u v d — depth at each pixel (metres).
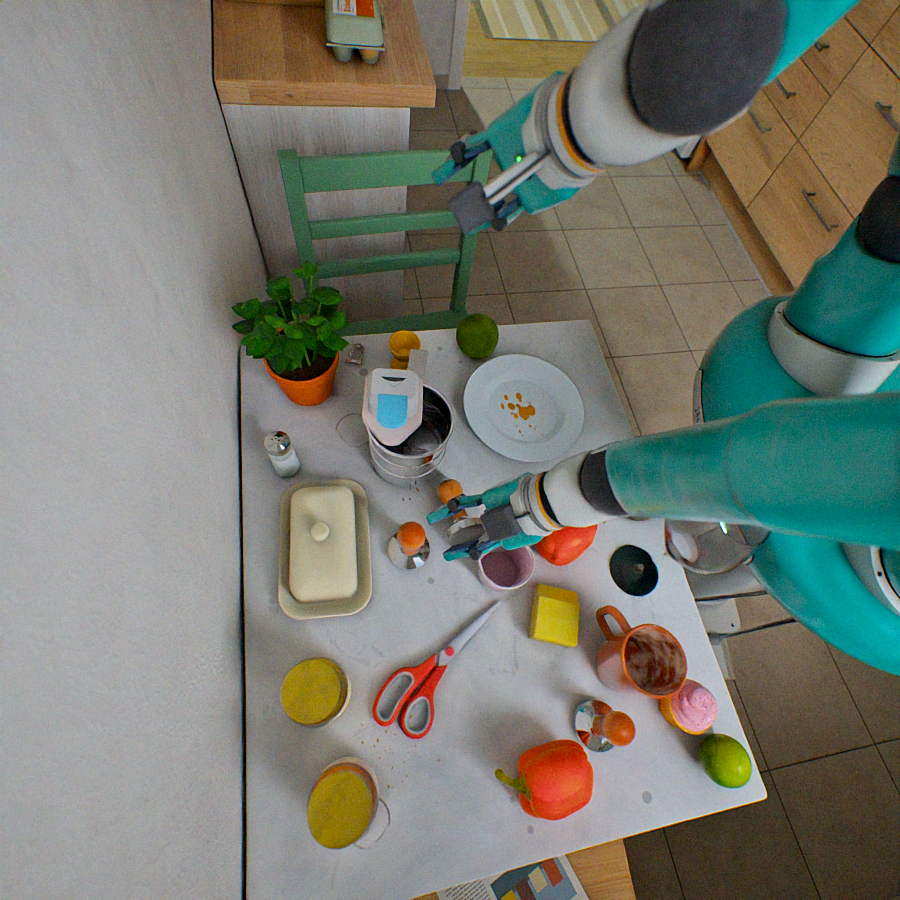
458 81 2.438
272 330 0.596
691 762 0.634
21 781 0.242
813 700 1.420
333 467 0.745
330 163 0.866
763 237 2.107
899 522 0.226
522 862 0.570
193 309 0.604
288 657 0.629
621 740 0.555
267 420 0.764
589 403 0.850
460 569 0.703
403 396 0.635
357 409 0.791
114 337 0.387
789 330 0.633
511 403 0.823
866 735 1.398
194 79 0.760
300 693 0.526
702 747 0.618
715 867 1.224
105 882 0.300
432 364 0.845
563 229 2.130
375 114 0.983
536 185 0.368
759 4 0.232
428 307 1.858
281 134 0.985
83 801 0.286
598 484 0.463
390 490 0.740
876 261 0.573
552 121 0.320
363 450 0.762
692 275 2.106
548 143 0.330
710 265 2.147
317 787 0.493
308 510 0.650
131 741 0.344
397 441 0.643
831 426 0.246
